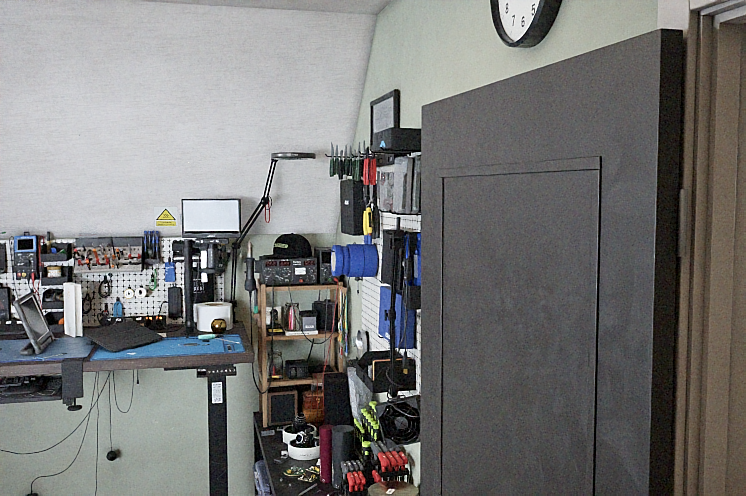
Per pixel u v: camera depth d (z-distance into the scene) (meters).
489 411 1.475
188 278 3.082
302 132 3.026
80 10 2.458
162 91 2.757
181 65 2.686
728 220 0.988
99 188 3.070
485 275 1.479
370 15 2.661
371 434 2.545
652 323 0.984
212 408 2.993
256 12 2.574
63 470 3.321
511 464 1.388
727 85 0.973
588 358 1.125
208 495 3.485
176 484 3.446
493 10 1.550
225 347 2.813
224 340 2.946
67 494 3.333
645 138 0.989
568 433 1.192
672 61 0.962
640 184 1.001
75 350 2.766
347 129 3.055
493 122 1.428
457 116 1.596
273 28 2.634
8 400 2.531
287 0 2.461
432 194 1.749
